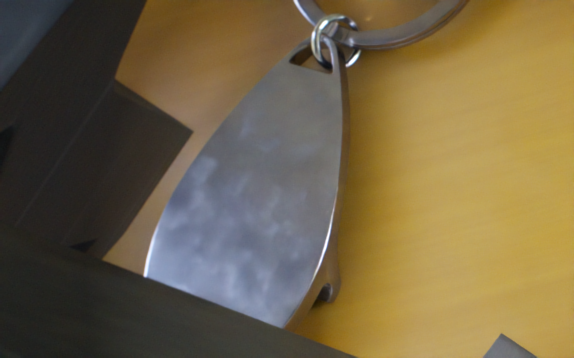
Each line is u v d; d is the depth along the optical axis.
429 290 0.215
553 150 0.213
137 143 0.091
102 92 0.066
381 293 0.218
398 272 0.217
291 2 0.233
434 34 0.223
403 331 0.215
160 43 0.239
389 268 0.218
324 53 0.229
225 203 0.220
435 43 0.223
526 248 0.211
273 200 0.218
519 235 0.212
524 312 0.210
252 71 0.233
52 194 0.072
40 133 0.058
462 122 0.219
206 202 0.221
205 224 0.220
